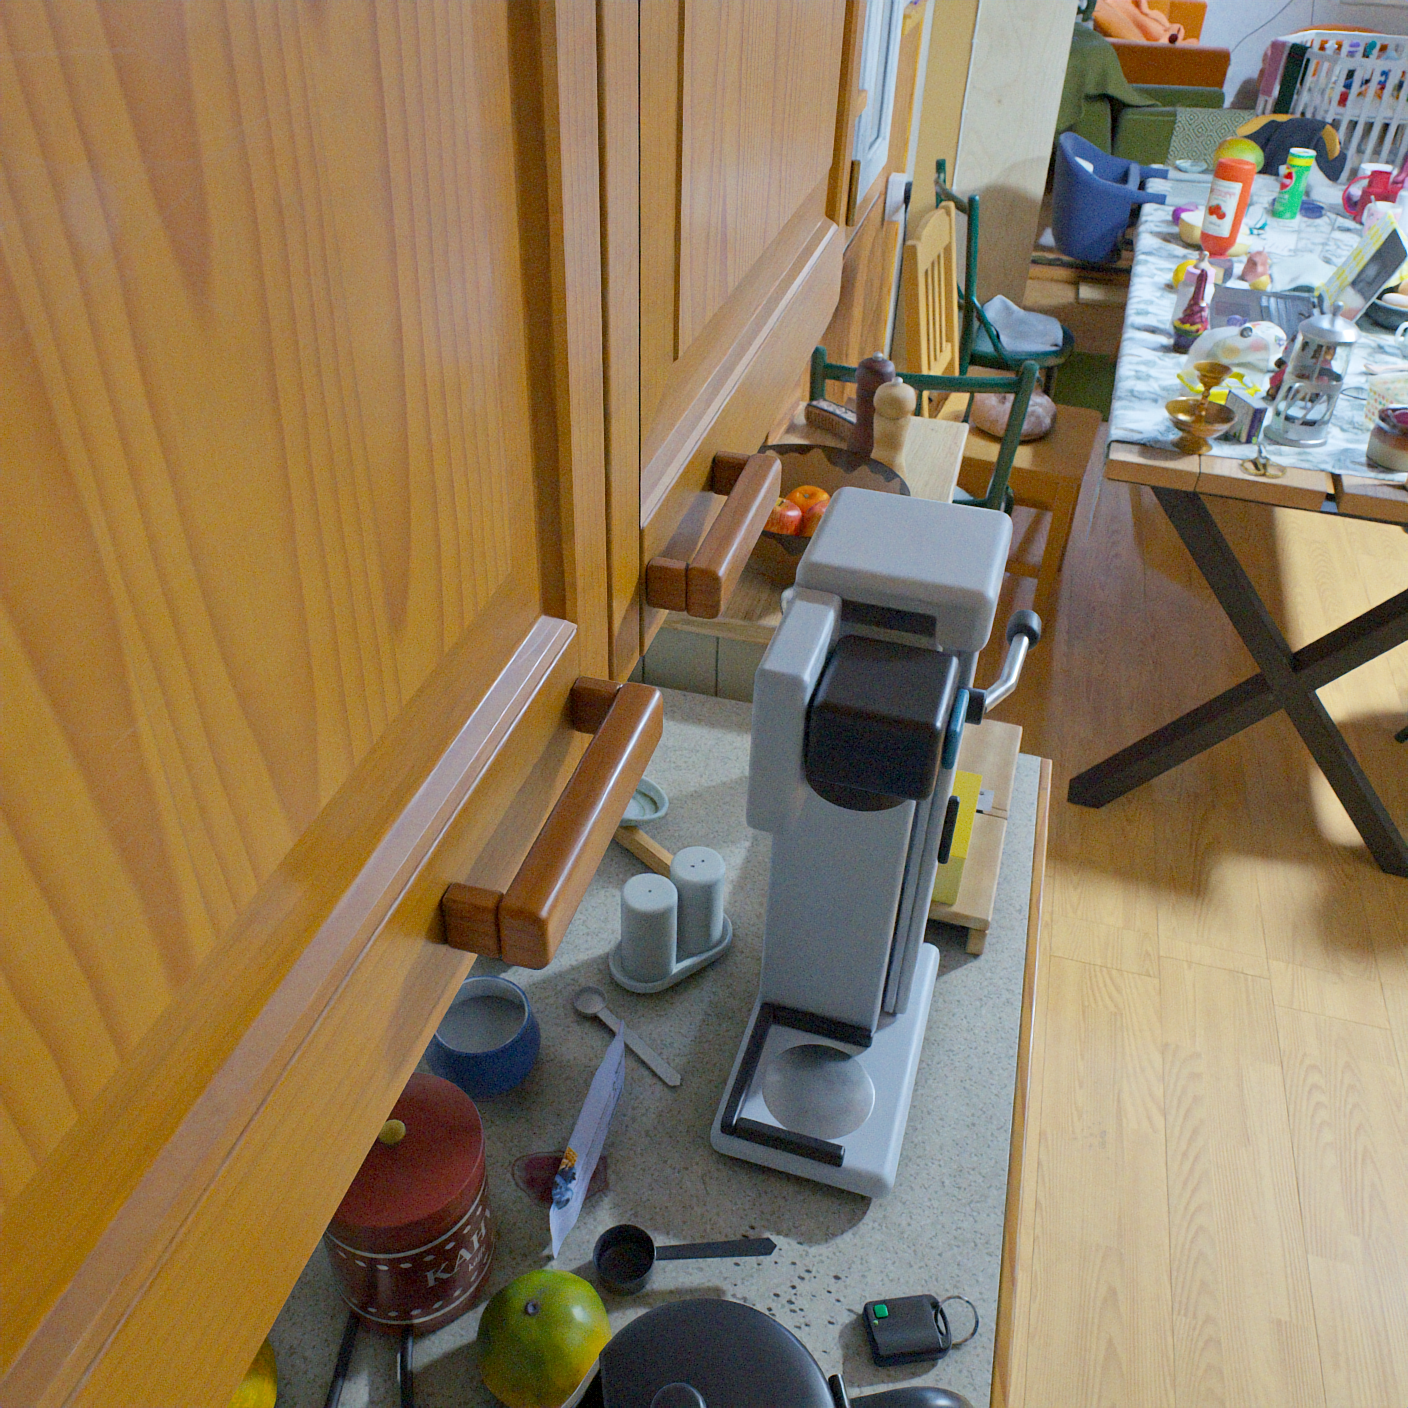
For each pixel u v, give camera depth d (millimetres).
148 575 195
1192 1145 1929
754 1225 843
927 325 2900
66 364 170
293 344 222
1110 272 5310
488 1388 731
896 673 679
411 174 253
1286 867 2442
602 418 402
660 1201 856
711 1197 859
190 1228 240
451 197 272
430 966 338
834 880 855
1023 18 3875
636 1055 954
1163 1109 1980
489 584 333
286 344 220
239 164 199
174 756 210
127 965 208
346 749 270
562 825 358
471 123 275
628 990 1005
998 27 3907
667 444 513
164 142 181
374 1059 312
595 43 338
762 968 931
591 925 1062
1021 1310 1710
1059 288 5321
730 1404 537
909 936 901
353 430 249
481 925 336
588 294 368
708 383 566
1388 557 3472
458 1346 773
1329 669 2272
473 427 305
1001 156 4115
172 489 197
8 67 152
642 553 478
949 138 4130
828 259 782
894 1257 827
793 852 852
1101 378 4485
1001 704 2857
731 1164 880
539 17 305
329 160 223
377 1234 704
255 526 221
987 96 4025
